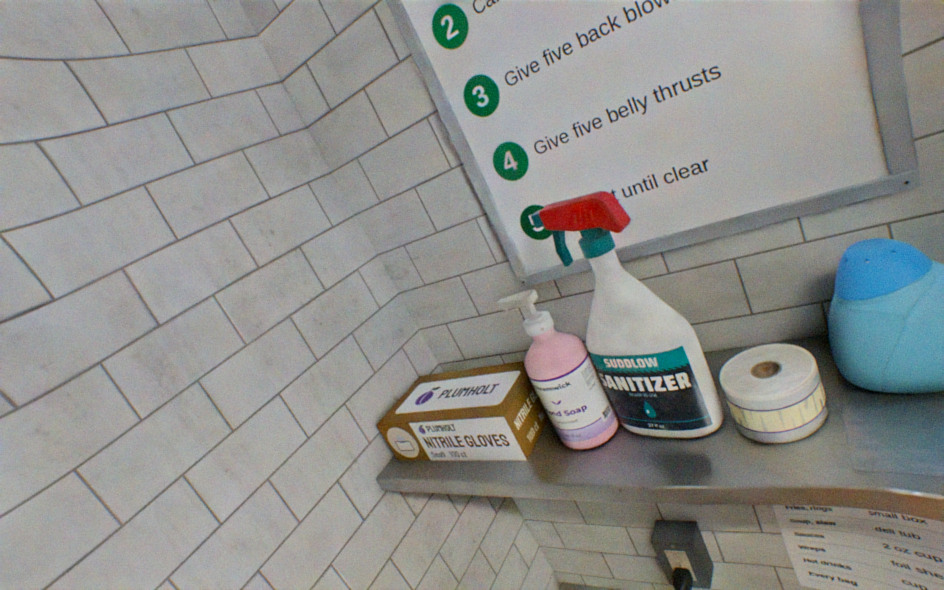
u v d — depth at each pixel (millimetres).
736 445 501
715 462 495
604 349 546
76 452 494
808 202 520
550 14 560
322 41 724
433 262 825
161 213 612
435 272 834
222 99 707
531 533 1054
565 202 513
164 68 646
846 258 456
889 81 446
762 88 498
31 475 468
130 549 511
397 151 754
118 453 522
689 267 629
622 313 516
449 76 653
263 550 621
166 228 612
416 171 755
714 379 609
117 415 529
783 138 510
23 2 551
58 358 498
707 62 511
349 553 714
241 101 731
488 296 804
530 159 654
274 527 639
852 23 444
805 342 588
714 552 838
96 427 511
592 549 987
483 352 870
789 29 464
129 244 575
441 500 875
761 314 614
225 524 593
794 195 530
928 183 477
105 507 503
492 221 718
